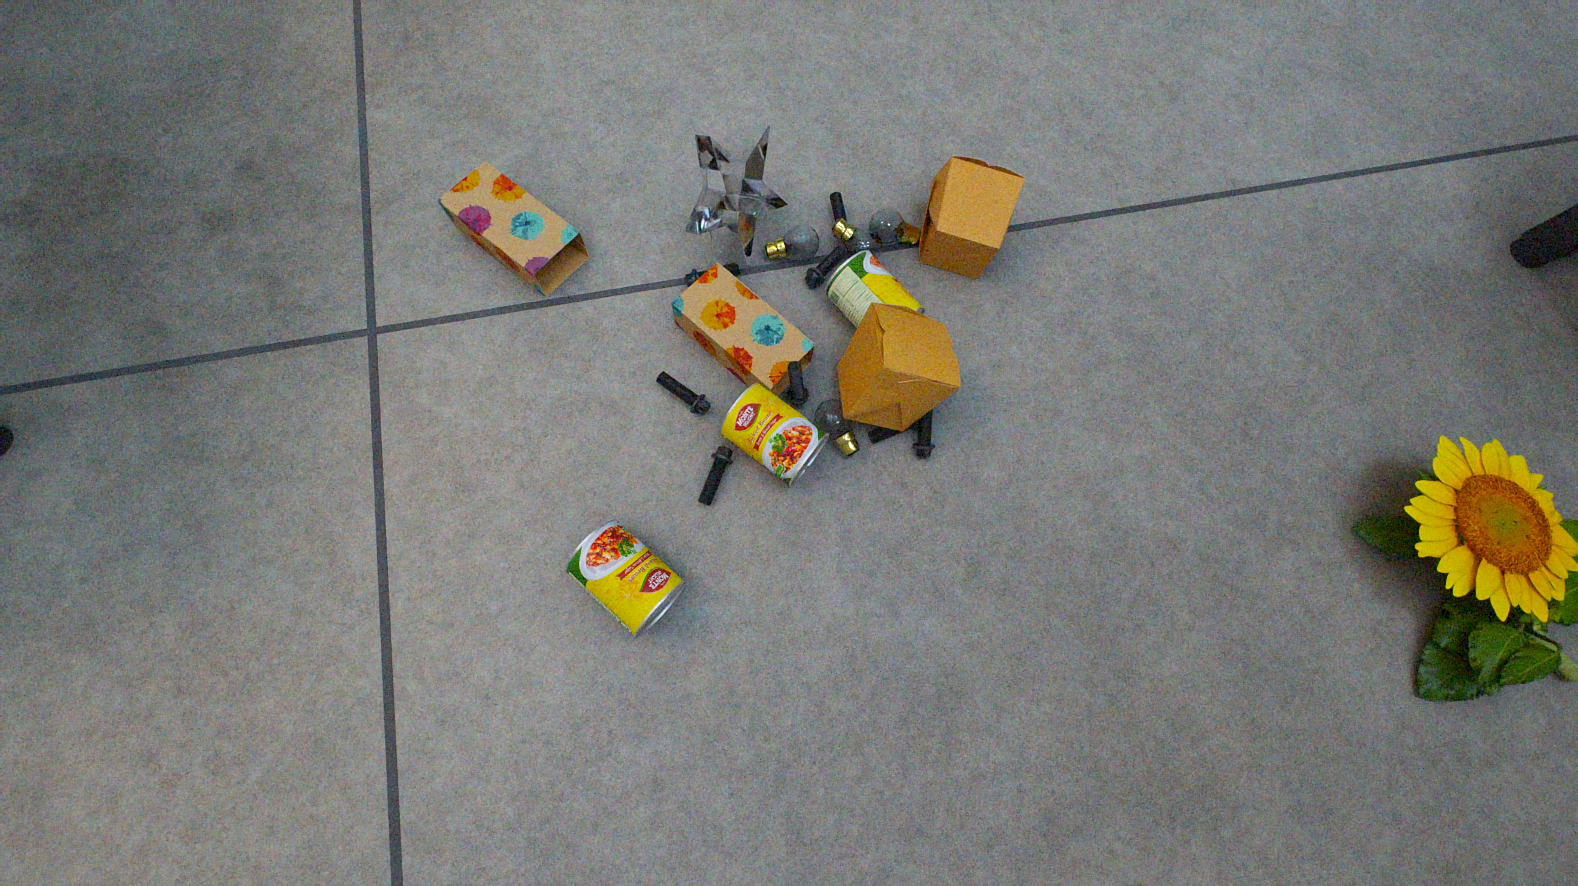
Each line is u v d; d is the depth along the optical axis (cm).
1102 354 83.0
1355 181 94.7
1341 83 100.6
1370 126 98.3
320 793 62.3
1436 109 100.3
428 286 79.3
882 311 68.5
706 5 96.4
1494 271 91.5
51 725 62.5
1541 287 91.2
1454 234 93.0
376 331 77.0
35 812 60.3
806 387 78.7
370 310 77.8
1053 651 71.2
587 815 63.3
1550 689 73.8
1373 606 75.3
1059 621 72.2
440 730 64.7
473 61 90.2
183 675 64.6
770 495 74.3
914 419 72.3
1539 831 69.0
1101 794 67.1
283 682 65.0
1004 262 86.2
